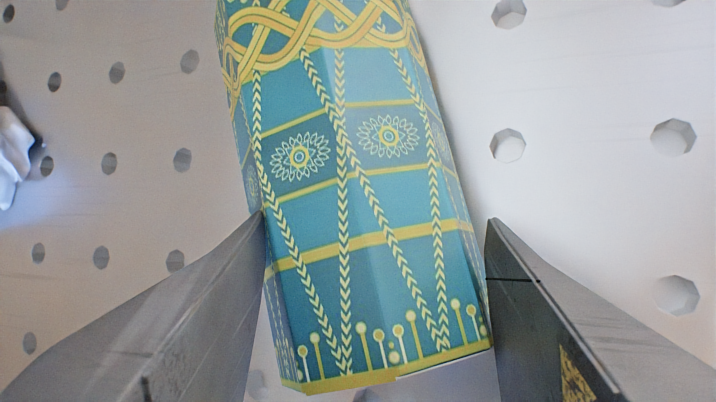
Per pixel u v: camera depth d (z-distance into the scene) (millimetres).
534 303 100
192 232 224
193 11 236
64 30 275
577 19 165
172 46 240
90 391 68
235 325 112
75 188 259
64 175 263
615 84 158
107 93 256
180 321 85
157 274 230
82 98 263
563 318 89
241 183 215
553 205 162
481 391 166
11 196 277
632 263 151
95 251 249
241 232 121
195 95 231
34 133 277
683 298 155
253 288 125
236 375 114
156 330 82
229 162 219
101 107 256
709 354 141
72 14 273
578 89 162
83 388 69
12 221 278
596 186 157
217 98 225
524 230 165
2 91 300
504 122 171
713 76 147
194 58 243
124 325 83
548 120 165
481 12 178
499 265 123
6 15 303
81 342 78
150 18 248
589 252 156
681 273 146
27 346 266
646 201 151
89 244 250
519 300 109
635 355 78
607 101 159
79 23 270
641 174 153
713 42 148
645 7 157
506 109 171
